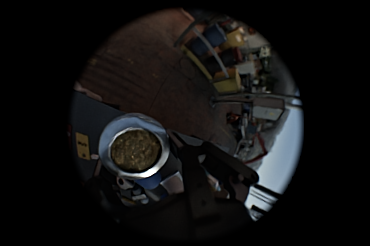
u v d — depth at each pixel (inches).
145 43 21.08
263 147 174.25
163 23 18.58
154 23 15.89
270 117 26.65
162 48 27.85
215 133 85.26
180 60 37.35
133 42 17.04
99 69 12.72
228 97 92.52
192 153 2.01
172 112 43.72
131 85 26.07
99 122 4.29
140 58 23.66
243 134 115.31
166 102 39.85
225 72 40.28
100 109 4.16
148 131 2.12
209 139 78.51
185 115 50.44
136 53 21.19
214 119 76.44
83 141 2.93
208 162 2.48
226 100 53.18
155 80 32.68
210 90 62.28
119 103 24.68
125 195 6.49
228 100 51.61
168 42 27.95
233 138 162.91
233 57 27.59
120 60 17.91
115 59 16.03
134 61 22.53
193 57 39.44
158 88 34.95
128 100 27.17
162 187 11.35
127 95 26.24
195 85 50.01
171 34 26.05
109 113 4.93
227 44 48.39
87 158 3.17
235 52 24.64
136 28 12.71
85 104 2.81
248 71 45.03
